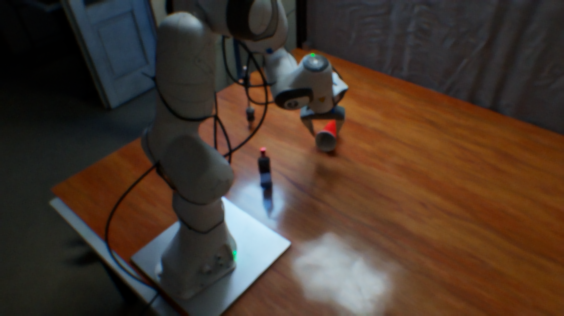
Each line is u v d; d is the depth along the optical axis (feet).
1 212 7.130
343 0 5.611
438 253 3.445
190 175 2.472
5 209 7.183
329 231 3.657
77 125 9.082
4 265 6.279
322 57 3.397
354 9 5.552
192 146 2.585
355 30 5.723
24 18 11.633
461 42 4.824
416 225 3.682
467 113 4.990
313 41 6.364
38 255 6.405
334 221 3.744
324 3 5.850
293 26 7.587
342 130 4.797
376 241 3.559
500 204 3.846
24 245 6.564
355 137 4.689
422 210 3.816
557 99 4.458
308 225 3.717
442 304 3.093
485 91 4.964
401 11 5.101
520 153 4.395
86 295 5.846
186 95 2.319
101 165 4.437
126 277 3.362
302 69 3.358
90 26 8.294
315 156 4.452
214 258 3.207
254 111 4.753
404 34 5.261
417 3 4.911
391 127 4.816
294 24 7.588
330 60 6.139
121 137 8.698
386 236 3.597
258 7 2.207
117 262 2.879
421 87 5.479
